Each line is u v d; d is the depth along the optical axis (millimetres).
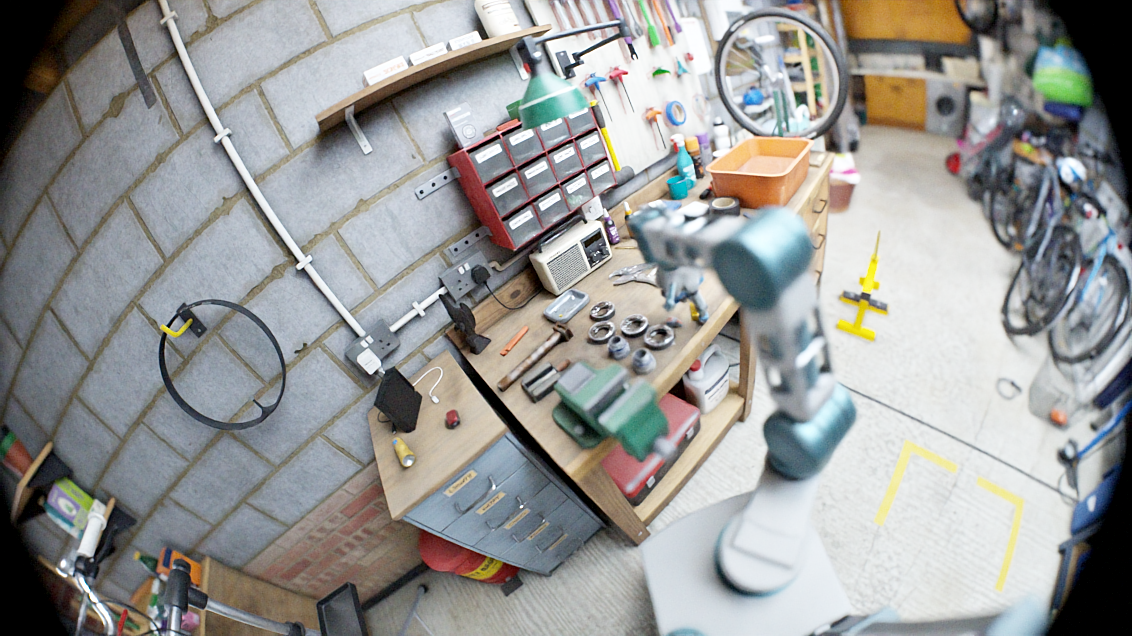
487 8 639
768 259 270
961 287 1094
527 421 708
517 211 955
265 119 515
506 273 1063
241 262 588
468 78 774
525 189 828
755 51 1435
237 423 622
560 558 1050
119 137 266
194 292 520
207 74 373
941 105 2171
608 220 1118
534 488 827
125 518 361
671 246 444
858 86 3251
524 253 1053
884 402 1024
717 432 1159
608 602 959
